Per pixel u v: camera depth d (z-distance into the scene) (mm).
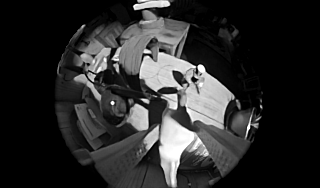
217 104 169
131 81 98
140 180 72
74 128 71
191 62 1053
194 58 1053
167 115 78
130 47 67
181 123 66
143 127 189
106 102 161
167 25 223
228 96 163
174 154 61
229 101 161
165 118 77
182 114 72
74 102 166
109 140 127
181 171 137
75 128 76
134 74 85
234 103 154
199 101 179
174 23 222
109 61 232
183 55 1080
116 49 237
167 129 67
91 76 246
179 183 69
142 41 66
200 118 173
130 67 78
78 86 188
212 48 1011
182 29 211
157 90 195
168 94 190
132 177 74
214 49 1003
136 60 73
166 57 202
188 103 182
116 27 707
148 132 57
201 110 175
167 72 196
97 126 143
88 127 109
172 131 63
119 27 774
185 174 119
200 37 1072
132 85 109
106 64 233
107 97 161
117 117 173
